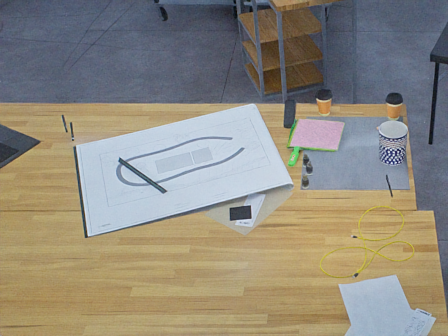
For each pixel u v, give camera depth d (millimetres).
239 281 2543
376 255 2652
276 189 2923
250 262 2615
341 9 6299
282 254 2648
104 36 5861
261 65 4981
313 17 5150
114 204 2831
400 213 2824
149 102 5138
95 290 2500
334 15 6210
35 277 2542
